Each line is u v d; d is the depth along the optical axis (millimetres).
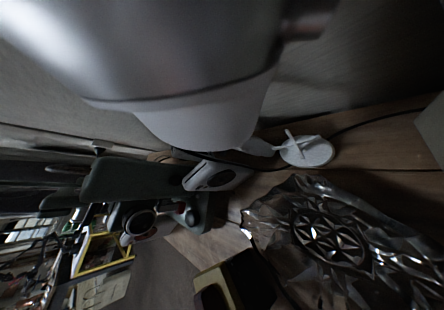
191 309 920
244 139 70
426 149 127
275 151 226
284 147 169
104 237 2197
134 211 190
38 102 246
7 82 191
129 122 315
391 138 145
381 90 156
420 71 127
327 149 172
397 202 127
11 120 361
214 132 56
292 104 196
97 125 353
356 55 116
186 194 258
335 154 174
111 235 2264
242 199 243
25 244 3598
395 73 132
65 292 1294
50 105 254
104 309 1771
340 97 173
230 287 138
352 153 162
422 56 113
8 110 293
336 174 166
